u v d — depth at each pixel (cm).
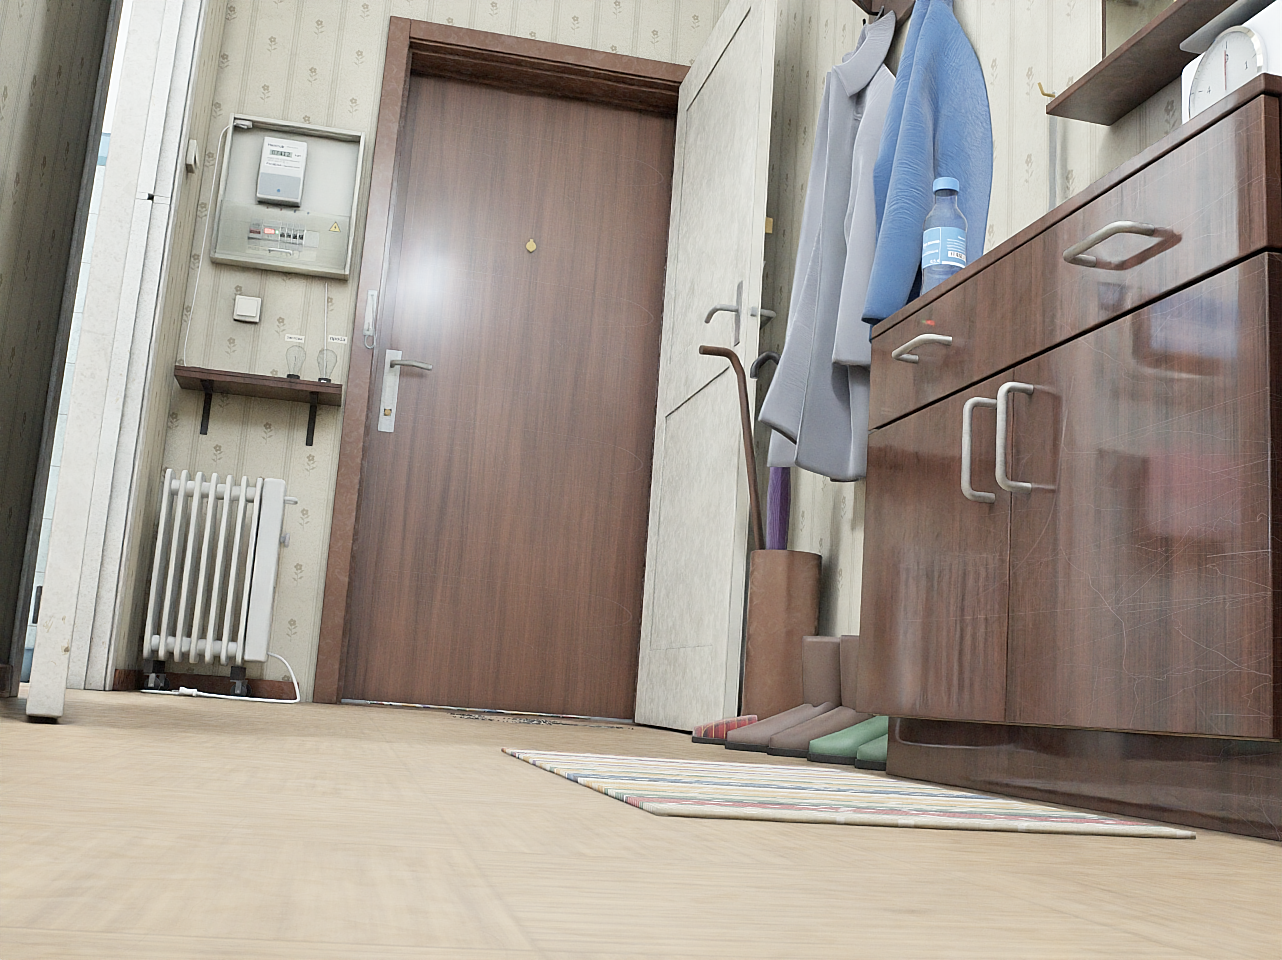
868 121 277.3
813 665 242.8
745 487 314.6
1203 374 113.3
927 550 165.1
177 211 349.7
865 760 194.2
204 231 386.0
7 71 184.1
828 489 299.5
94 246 156.5
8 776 83.2
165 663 365.6
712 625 322.7
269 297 387.3
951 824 97.2
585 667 411.0
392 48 406.0
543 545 413.9
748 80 341.7
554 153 434.4
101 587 318.2
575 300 428.4
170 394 374.0
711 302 357.8
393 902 48.0
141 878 48.6
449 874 56.2
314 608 376.8
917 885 63.6
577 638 411.9
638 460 424.9
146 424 331.8
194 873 50.8
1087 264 132.7
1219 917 58.4
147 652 343.8
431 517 407.5
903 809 107.6
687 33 430.2
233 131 391.0
